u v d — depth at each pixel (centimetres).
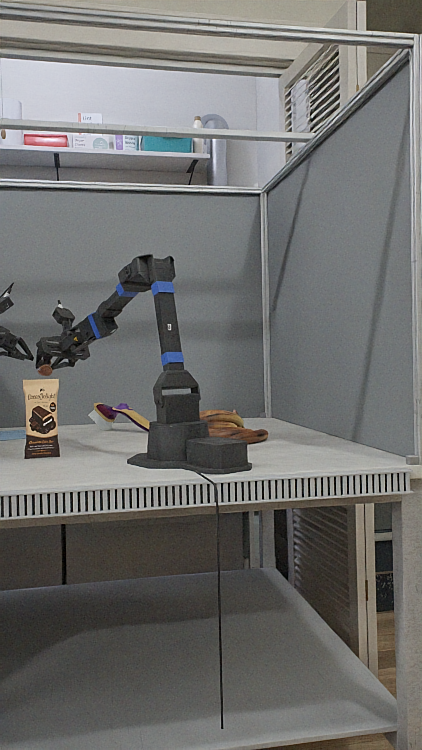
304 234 196.1
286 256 214.0
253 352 236.3
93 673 157.2
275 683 150.4
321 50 210.8
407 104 133.2
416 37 126.3
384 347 145.6
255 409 236.7
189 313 231.8
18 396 221.1
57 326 223.3
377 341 149.0
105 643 173.5
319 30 122.7
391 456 139.1
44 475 125.2
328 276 177.7
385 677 200.7
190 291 231.8
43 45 221.6
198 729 132.7
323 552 217.2
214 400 233.8
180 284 231.1
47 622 188.5
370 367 152.9
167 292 141.7
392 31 355.5
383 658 213.1
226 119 338.6
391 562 297.4
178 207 230.6
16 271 220.6
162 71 331.7
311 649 167.2
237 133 179.9
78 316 224.6
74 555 247.8
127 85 328.2
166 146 309.2
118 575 251.3
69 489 112.4
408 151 133.1
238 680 152.1
